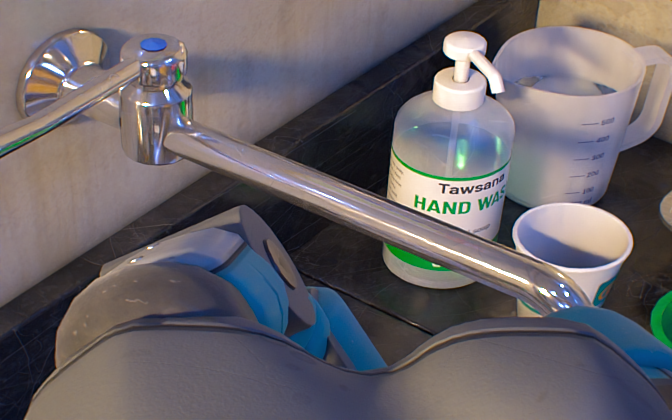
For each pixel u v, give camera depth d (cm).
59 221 83.4
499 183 94.4
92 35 76.8
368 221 68.1
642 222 105.7
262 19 89.4
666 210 99.2
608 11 110.4
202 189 91.1
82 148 81.8
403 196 95.2
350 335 24.7
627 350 26.0
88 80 75.1
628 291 99.8
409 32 104.5
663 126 113.5
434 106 108.0
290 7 91.2
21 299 82.8
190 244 20.5
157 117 72.4
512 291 65.0
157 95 72.0
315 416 16.8
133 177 87.0
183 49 71.5
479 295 99.1
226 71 89.1
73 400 17.3
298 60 94.9
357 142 101.4
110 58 79.9
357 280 100.0
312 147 96.9
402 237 67.3
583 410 17.0
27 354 83.1
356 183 104.3
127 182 86.7
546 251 97.1
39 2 73.3
